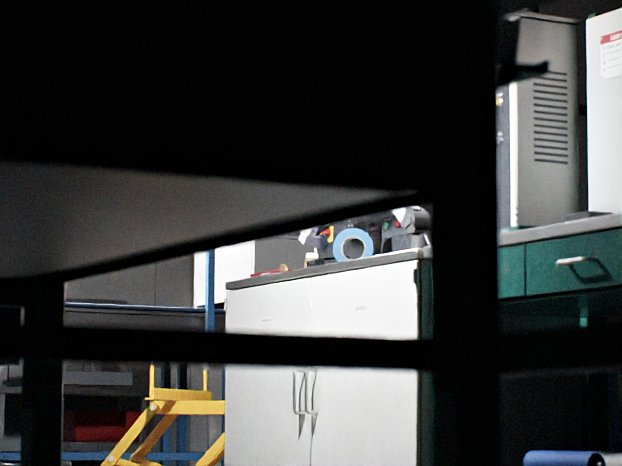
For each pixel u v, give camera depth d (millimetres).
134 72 3678
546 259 4733
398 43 2609
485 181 2645
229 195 2749
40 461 4189
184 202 2833
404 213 5596
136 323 9075
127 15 2417
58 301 4252
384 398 5419
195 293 10051
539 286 4754
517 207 5503
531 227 4992
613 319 10547
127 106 3701
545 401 5476
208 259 9220
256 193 2726
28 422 4209
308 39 2556
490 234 2640
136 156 3641
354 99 2848
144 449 7115
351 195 2742
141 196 2766
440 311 2638
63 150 4025
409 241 6043
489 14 2651
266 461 6089
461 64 2647
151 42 3608
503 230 5048
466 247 2617
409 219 5558
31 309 4239
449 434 2596
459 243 2612
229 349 2431
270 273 6305
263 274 6349
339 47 2607
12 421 11990
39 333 2303
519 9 2619
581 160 14527
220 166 3279
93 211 2951
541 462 4991
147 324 9104
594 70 5574
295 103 3029
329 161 2909
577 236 4619
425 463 5246
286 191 2702
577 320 5566
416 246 5539
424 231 5556
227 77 3276
